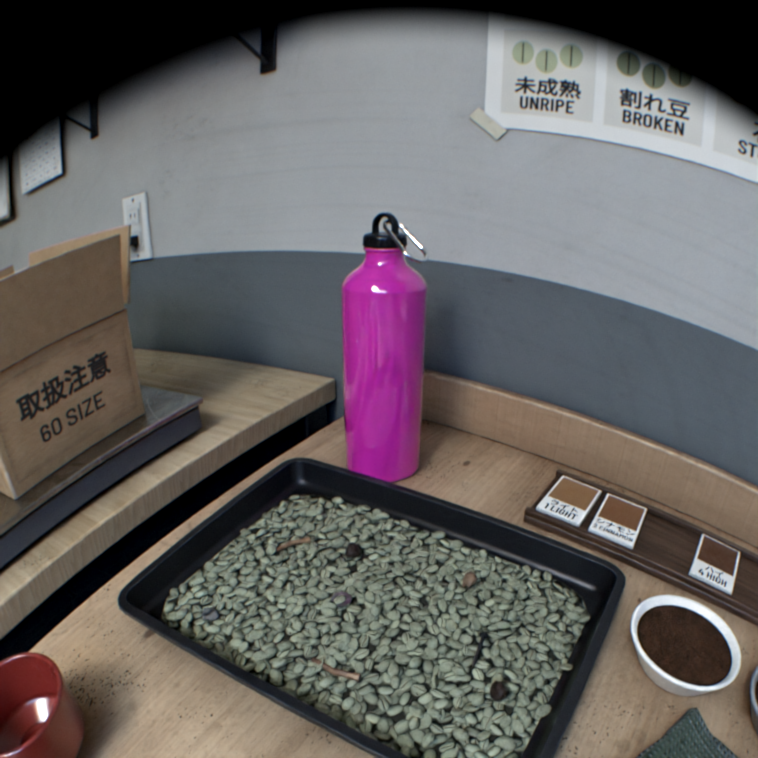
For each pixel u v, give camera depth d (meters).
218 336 0.710
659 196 0.333
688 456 0.482
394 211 0.468
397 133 0.396
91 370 0.420
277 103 0.408
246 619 0.398
